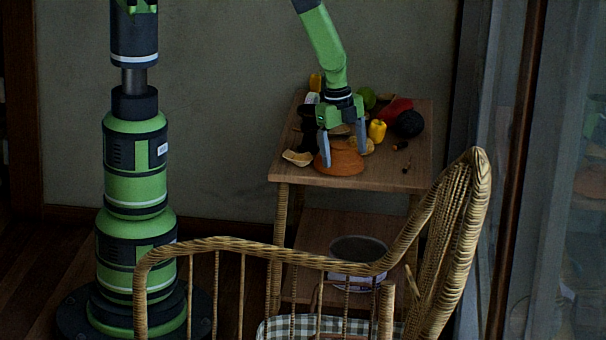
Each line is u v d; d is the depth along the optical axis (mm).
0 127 3679
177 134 3365
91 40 3281
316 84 3129
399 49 3189
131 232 2770
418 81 3219
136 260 2795
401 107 2990
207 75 3283
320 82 3128
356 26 3177
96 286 2953
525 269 1316
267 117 3312
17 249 3348
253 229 3447
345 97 2601
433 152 3296
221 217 3455
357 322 2676
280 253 2136
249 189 3408
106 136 2724
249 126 3330
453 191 1861
